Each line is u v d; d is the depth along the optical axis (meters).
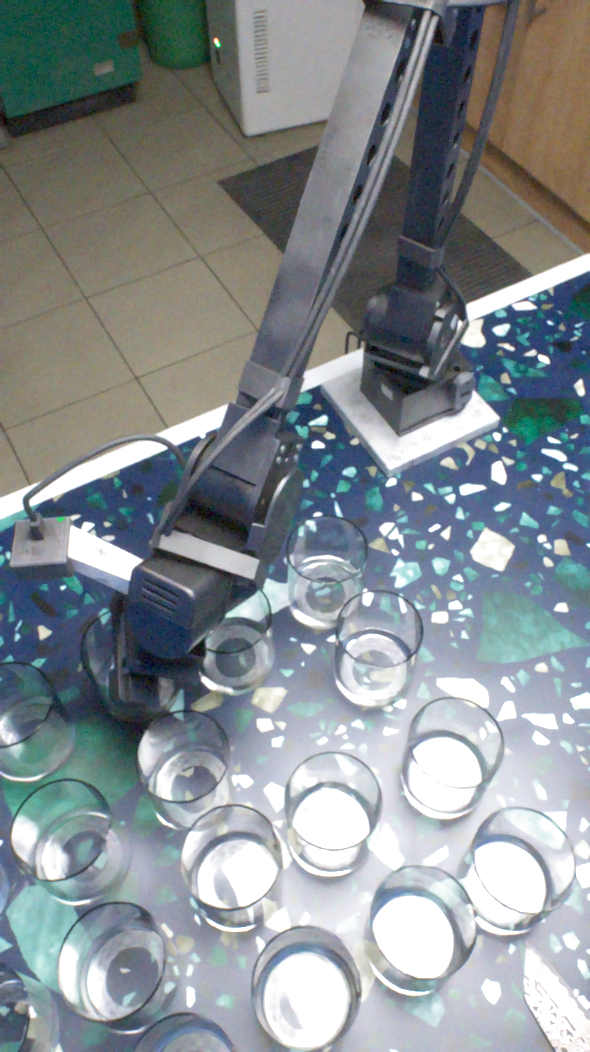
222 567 0.622
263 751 0.815
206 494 0.636
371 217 2.426
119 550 0.675
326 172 0.583
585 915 0.732
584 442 1.025
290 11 2.375
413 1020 0.690
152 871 0.756
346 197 0.580
